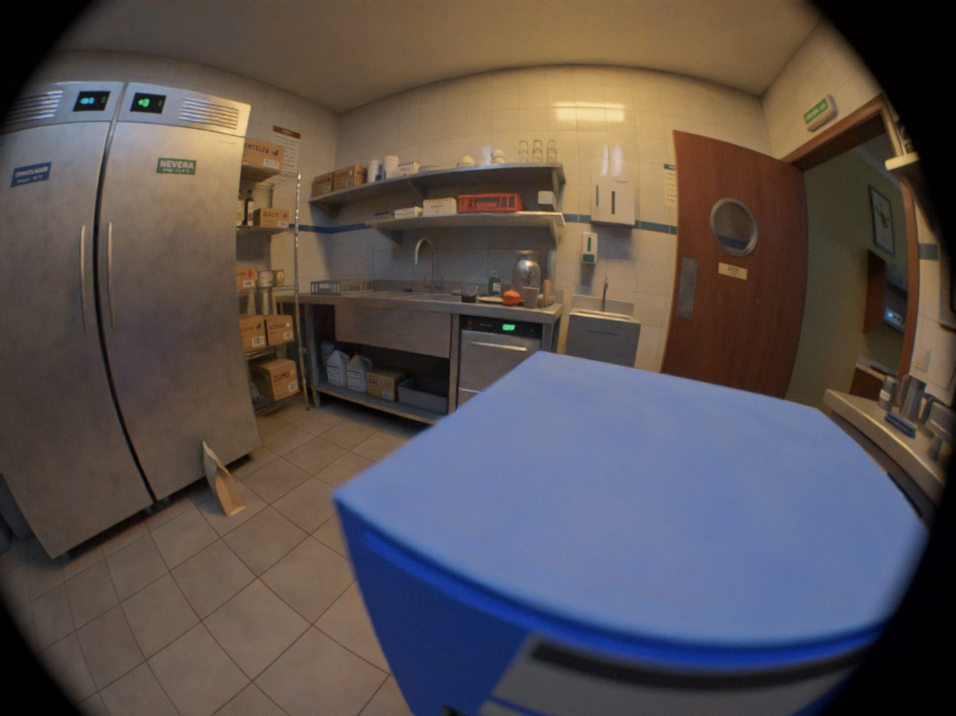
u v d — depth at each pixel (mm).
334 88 1692
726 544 106
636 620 82
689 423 259
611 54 1077
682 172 1123
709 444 214
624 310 1673
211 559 778
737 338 1208
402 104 1901
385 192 2094
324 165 2220
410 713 420
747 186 942
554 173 1438
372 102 1996
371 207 2274
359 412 2198
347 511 163
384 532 146
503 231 1893
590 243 1601
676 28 603
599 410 297
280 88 1506
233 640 503
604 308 1727
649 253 1526
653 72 1079
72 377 492
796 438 191
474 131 1760
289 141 1805
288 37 943
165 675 248
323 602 753
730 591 77
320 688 448
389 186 1935
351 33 1056
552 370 430
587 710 96
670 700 63
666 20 580
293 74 1369
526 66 1439
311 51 1154
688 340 1359
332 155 2262
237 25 656
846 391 879
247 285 1577
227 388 1231
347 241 2463
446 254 2110
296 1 647
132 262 689
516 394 338
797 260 883
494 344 1437
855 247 622
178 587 591
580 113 1428
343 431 1910
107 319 628
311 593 777
